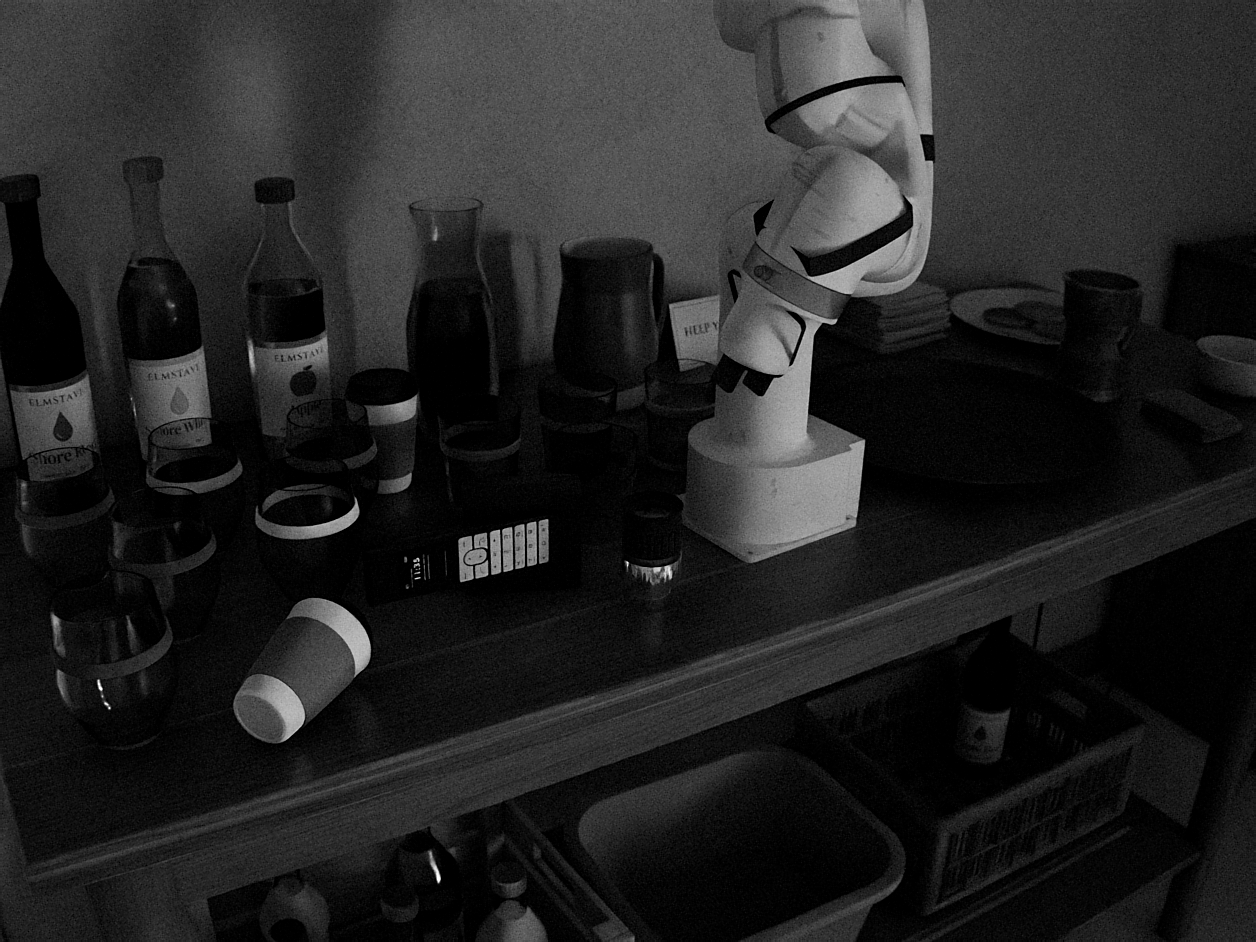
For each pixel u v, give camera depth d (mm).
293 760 792
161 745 800
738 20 965
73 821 725
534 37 1341
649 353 1328
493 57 1325
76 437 1072
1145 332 1659
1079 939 1779
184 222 1218
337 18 1221
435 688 872
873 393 1404
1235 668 1578
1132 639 2331
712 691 985
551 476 969
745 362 874
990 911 1569
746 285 863
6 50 1066
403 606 973
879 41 982
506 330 1461
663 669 901
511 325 1462
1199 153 2031
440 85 1306
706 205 1542
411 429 1135
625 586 1009
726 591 1005
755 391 923
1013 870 1618
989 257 1843
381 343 1383
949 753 1870
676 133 1481
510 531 955
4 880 1367
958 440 1286
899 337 1538
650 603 970
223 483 1002
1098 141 1881
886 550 1073
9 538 1055
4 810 1337
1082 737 1773
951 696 1883
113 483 1163
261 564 1028
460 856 1485
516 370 1461
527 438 1279
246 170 1231
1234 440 1315
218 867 801
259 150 1231
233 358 1298
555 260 1460
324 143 1264
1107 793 1746
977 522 1124
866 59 861
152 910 784
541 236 1439
